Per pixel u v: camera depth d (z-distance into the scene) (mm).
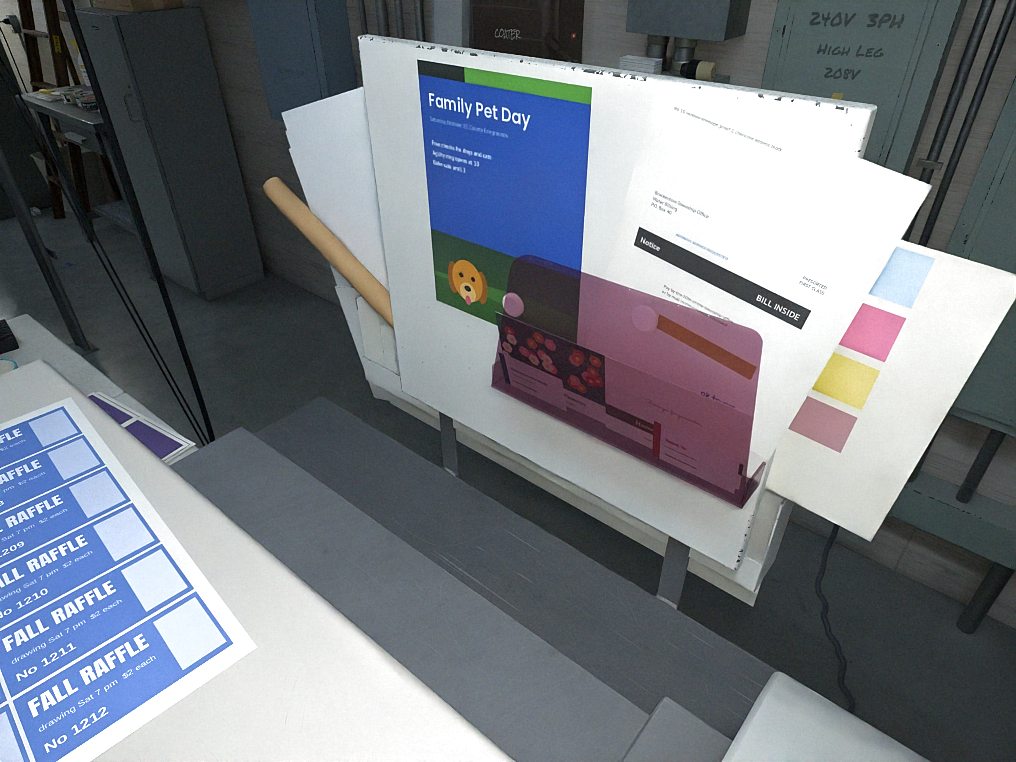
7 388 753
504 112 646
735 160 521
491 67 633
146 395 2918
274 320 3443
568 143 615
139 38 2890
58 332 3361
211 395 2915
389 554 831
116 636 493
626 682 702
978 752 1665
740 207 536
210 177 3357
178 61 3044
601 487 810
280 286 3754
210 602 517
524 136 643
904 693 1791
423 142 736
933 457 1852
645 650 732
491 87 642
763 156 506
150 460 653
